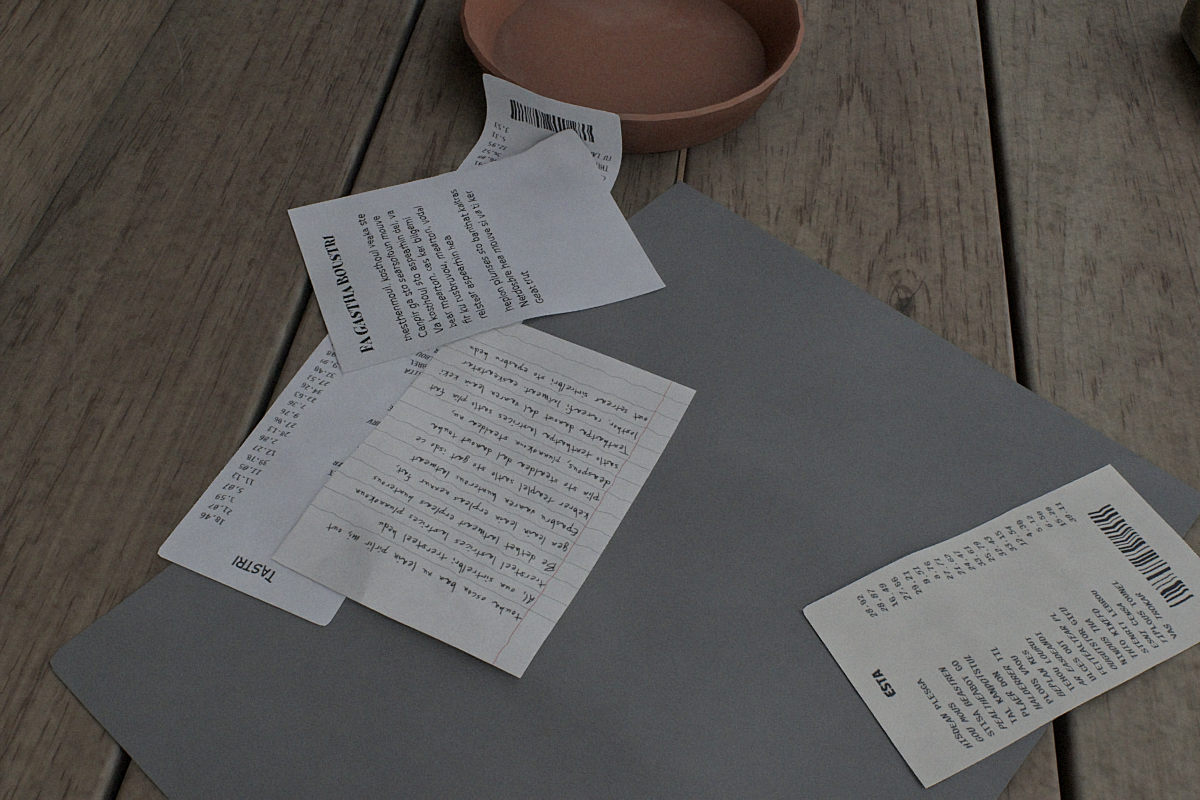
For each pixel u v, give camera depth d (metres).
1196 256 0.454
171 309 0.423
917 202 0.468
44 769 0.320
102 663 0.339
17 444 0.385
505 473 0.382
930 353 0.420
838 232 0.457
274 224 0.451
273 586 0.355
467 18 0.491
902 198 0.470
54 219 0.449
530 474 0.382
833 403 0.405
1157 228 0.463
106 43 0.477
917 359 0.418
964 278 0.444
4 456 0.382
